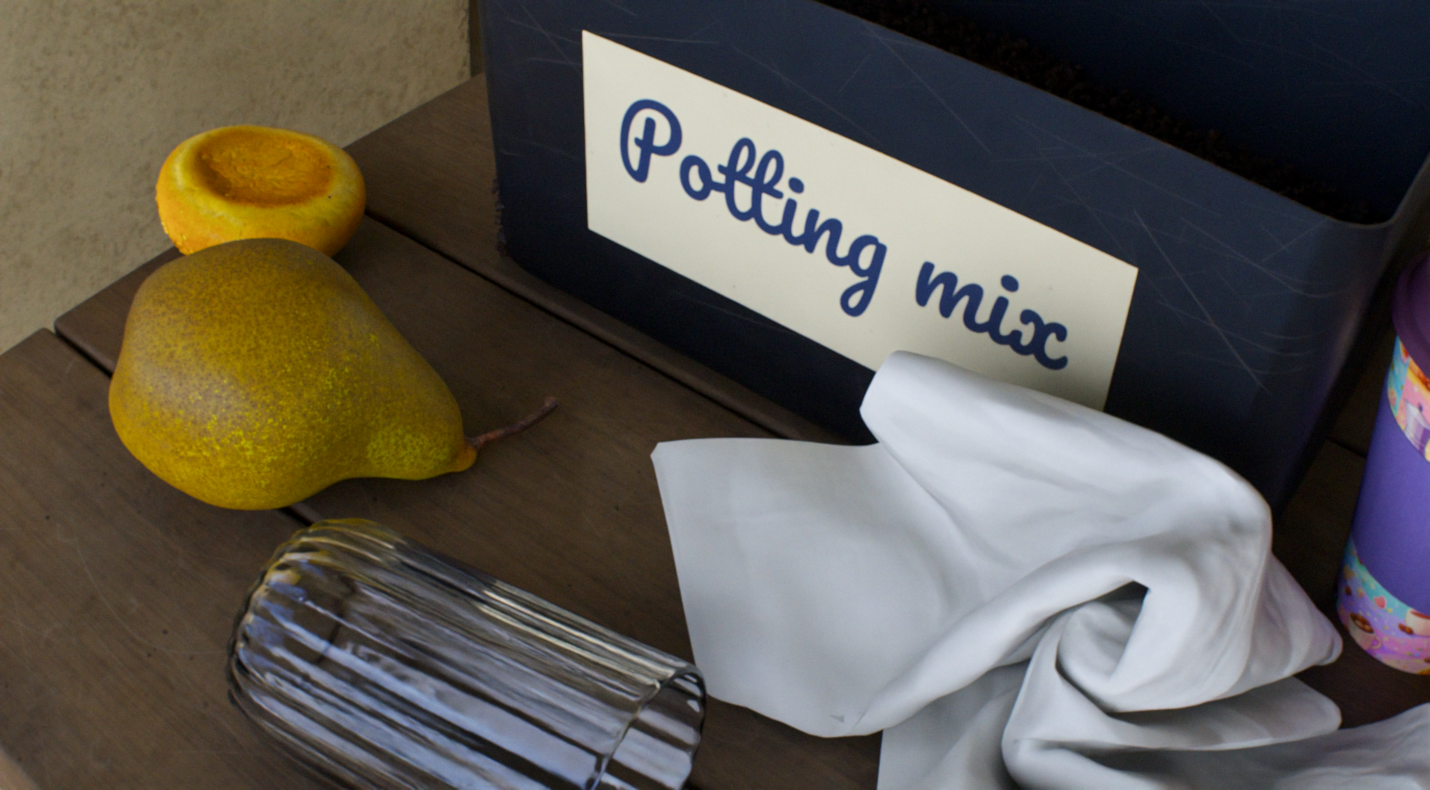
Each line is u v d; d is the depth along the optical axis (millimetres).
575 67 460
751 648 389
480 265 543
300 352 405
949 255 409
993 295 407
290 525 441
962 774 344
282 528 440
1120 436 355
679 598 430
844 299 444
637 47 439
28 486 445
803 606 393
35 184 748
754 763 389
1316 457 491
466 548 439
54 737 375
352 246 548
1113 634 349
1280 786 375
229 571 426
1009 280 401
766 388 488
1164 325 377
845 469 424
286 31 857
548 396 491
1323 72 541
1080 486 363
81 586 416
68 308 807
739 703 396
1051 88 589
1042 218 383
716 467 408
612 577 435
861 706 392
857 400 465
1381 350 539
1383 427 394
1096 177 365
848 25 387
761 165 434
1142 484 354
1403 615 406
